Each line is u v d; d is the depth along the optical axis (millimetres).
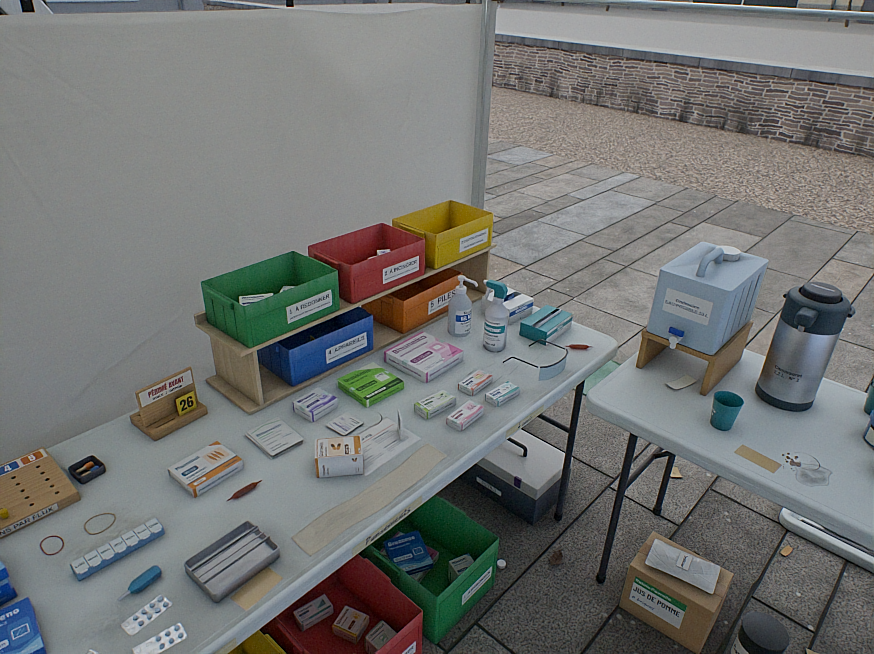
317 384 1797
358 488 1442
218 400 1718
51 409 1633
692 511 2422
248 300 1687
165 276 1738
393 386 1754
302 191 1969
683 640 1917
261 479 1459
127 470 1473
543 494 2299
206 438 1580
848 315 1618
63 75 1389
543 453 2411
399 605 1845
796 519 2333
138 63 1494
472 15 2254
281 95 1801
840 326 1619
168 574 1226
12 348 1511
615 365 3284
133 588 1176
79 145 1463
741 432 1658
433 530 2232
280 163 1878
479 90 2370
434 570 2141
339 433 1610
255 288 1777
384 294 1891
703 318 1706
